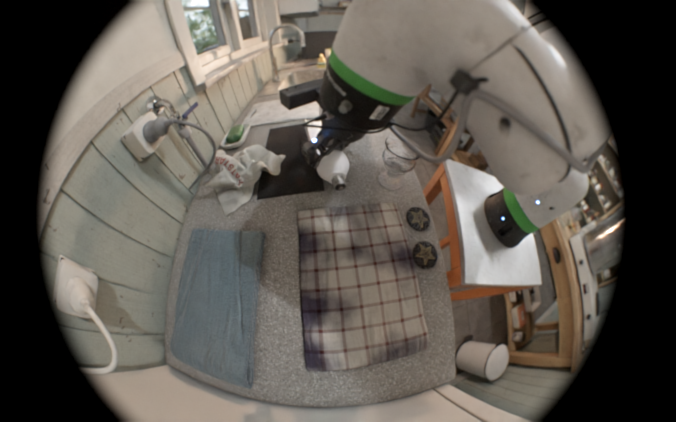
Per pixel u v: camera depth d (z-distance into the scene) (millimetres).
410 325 220
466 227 282
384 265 276
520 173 64
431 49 58
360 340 215
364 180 377
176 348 162
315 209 330
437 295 249
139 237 193
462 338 822
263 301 251
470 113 75
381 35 67
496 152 76
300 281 267
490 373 403
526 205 182
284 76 844
